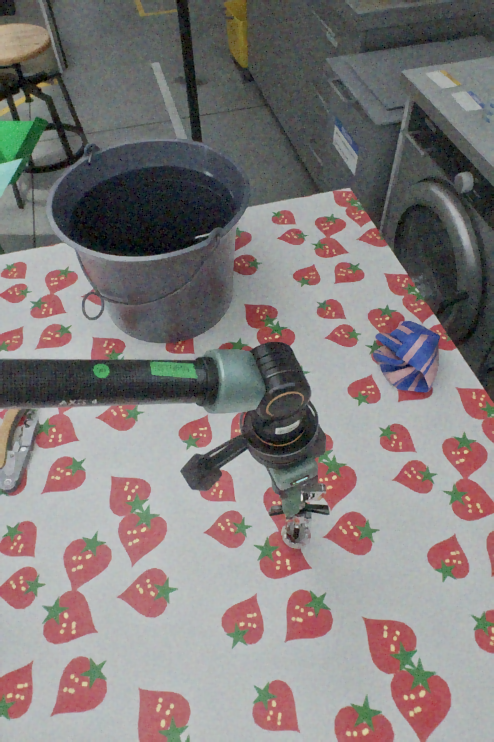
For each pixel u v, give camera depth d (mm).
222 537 729
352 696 614
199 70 3406
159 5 4073
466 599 673
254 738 592
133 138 2937
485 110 1148
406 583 686
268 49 2704
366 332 943
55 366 334
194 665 637
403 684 619
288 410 409
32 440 816
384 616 664
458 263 1290
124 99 3204
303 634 654
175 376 366
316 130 2300
